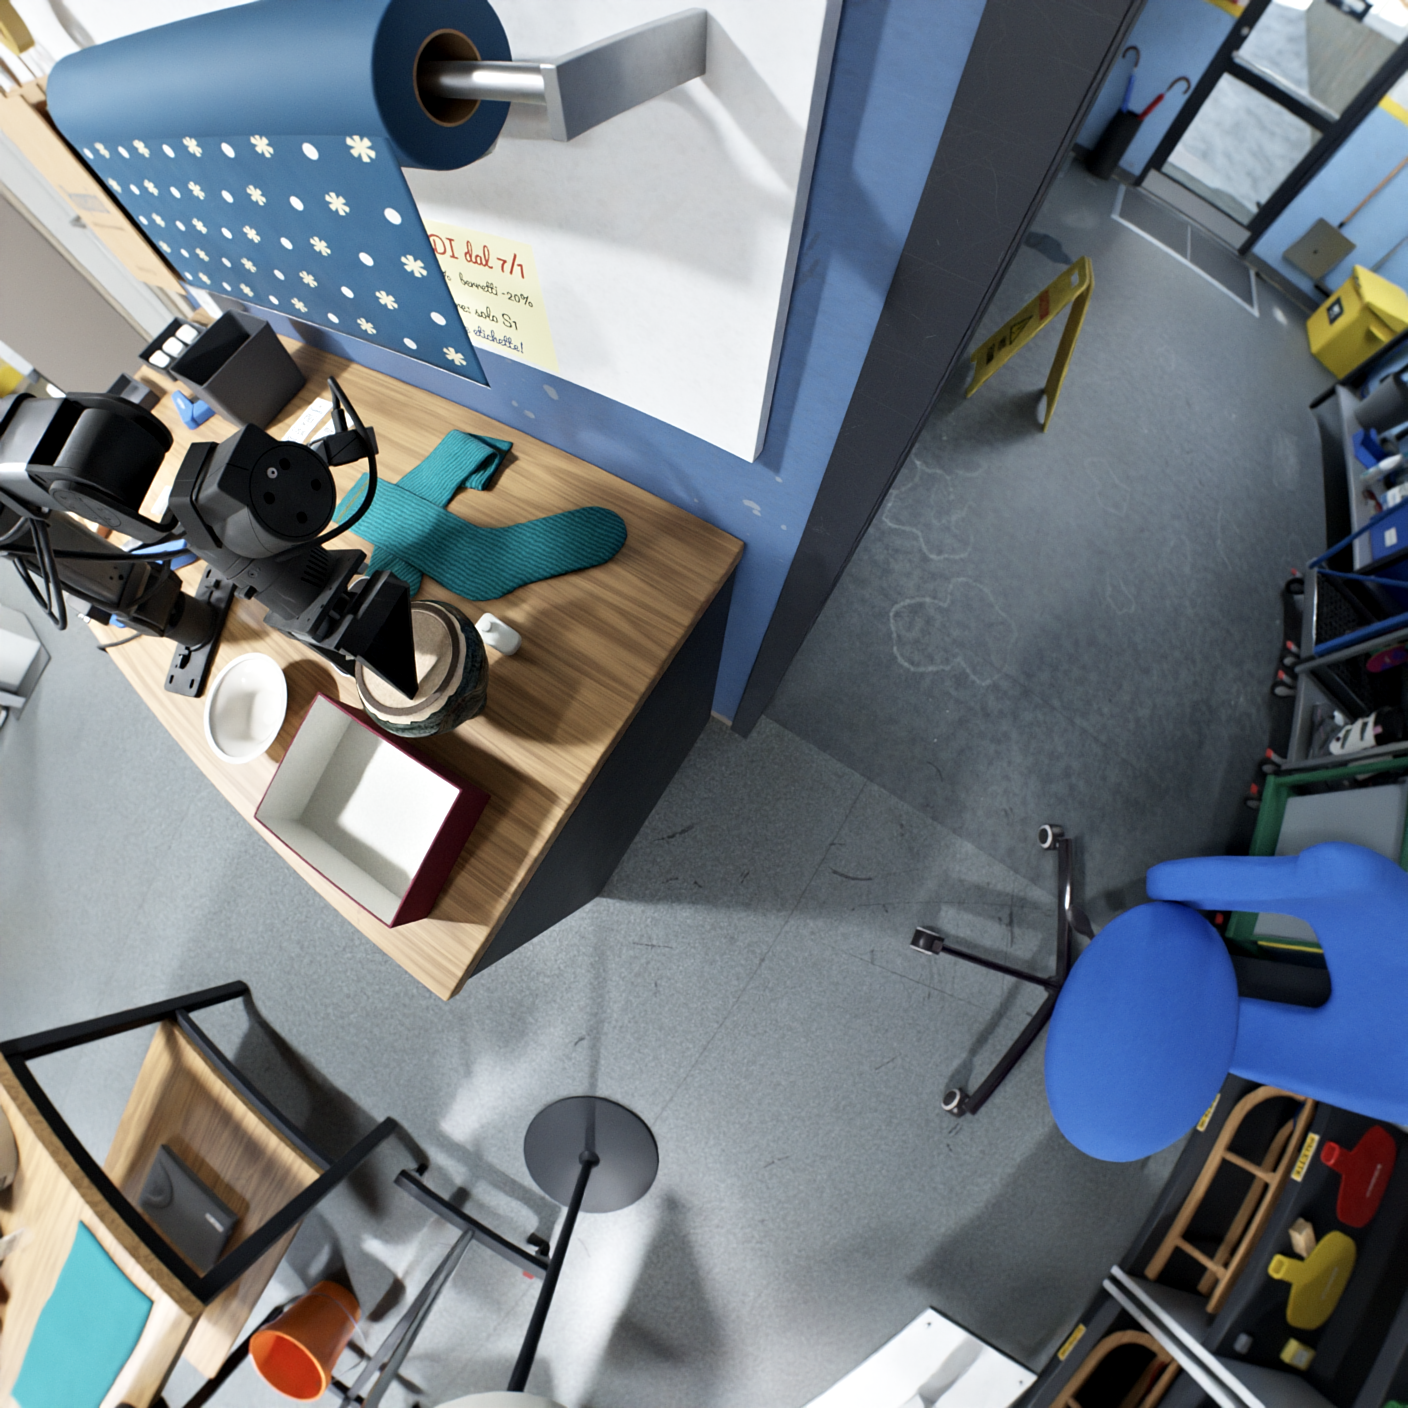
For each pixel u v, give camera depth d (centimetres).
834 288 26.5
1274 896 64.1
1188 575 161.9
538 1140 120.0
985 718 148.2
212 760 53.3
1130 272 208.4
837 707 148.4
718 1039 128.7
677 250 27.3
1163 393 184.5
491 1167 118.8
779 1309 109.0
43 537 21.8
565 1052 127.3
